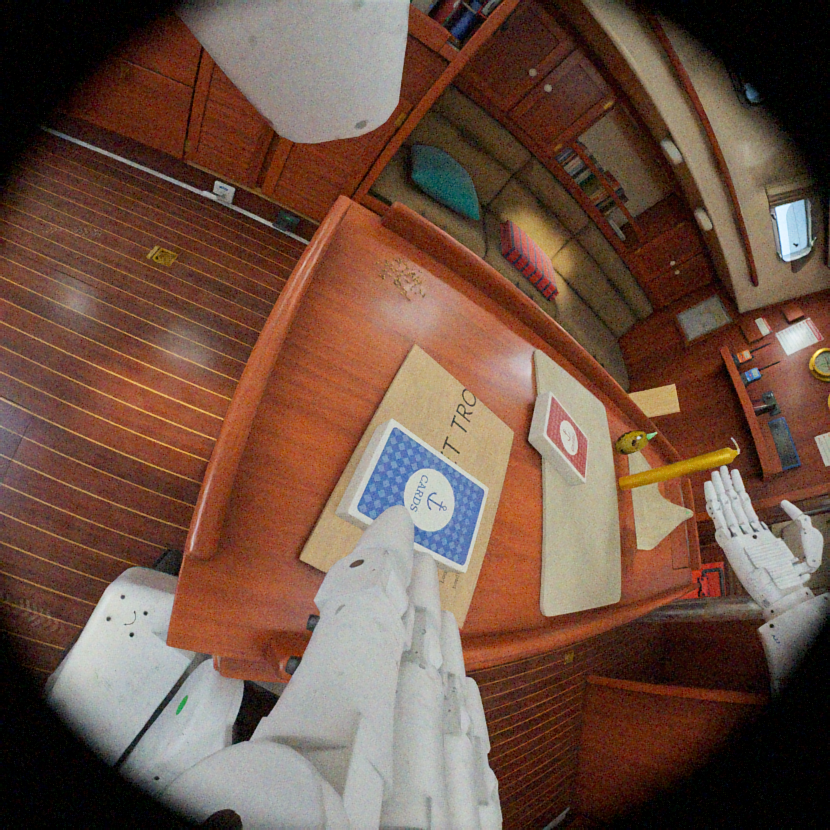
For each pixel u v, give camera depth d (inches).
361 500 6.43
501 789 30.78
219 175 35.83
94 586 18.48
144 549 22.64
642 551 16.73
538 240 58.50
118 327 26.84
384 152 32.82
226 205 40.00
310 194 39.14
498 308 14.49
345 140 31.74
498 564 9.20
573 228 55.70
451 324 11.82
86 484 21.03
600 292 67.62
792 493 32.79
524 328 15.38
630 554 15.34
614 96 31.99
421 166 37.32
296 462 6.84
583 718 45.75
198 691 9.78
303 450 7.04
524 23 26.10
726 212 32.92
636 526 16.86
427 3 29.41
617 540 14.33
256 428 6.56
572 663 49.84
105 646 9.97
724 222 34.57
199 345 32.44
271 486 6.33
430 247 12.37
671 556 20.94
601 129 44.08
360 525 6.64
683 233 49.44
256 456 6.36
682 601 26.84
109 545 20.69
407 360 9.59
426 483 7.53
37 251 21.55
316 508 6.74
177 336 31.05
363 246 10.56
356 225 10.77
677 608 26.62
